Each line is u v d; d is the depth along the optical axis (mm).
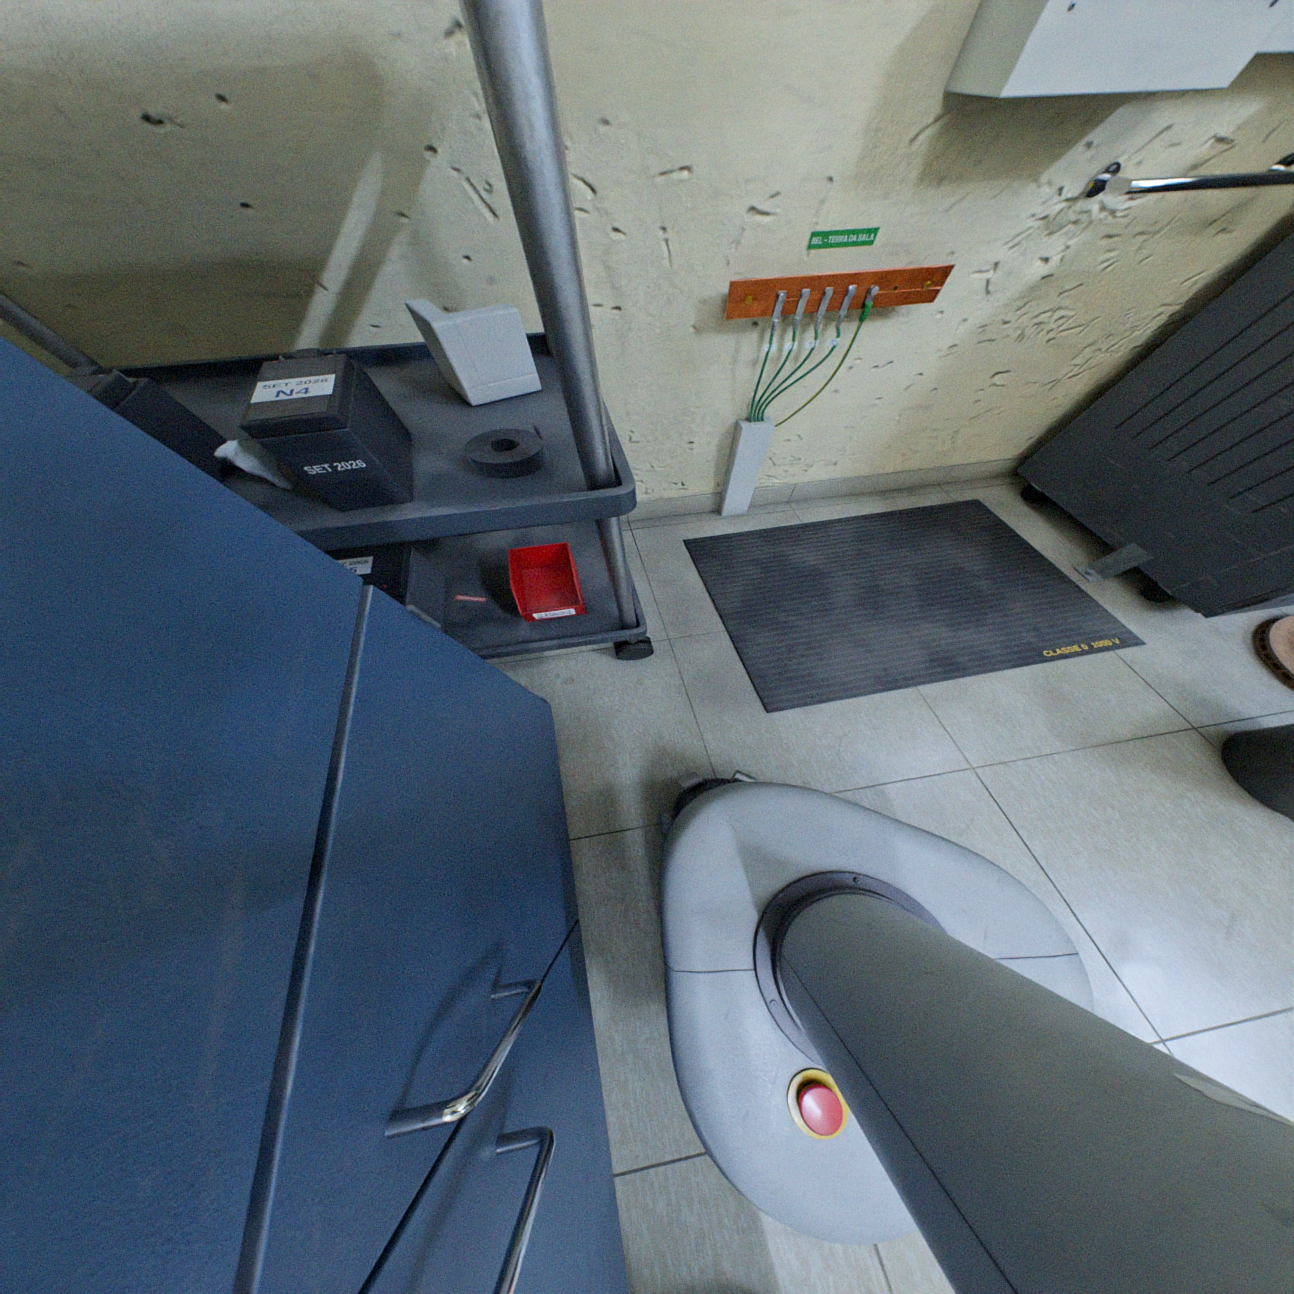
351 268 484
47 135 364
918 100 429
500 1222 216
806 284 550
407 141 400
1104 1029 170
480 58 138
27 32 319
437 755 277
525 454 359
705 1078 313
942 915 367
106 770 109
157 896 112
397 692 250
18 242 422
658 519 1032
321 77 359
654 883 592
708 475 925
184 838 122
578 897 583
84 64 335
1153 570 817
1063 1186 120
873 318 643
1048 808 641
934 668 778
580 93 389
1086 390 864
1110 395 812
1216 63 382
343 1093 150
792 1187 282
